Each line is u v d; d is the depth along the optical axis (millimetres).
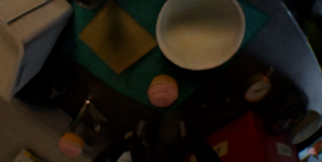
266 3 225
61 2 332
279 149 193
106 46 344
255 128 240
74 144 320
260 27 239
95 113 461
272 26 231
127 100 397
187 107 349
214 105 324
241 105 301
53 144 417
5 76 382
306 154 251
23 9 261
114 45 337
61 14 310
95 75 397
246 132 250
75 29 367
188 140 155
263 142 207
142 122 208
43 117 460
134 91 377
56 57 425
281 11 216
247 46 259
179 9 262
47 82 487
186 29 270
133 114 412
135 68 352
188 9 263
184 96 338
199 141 149
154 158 134
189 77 318
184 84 328
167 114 374
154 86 308
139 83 364
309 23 780
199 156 140
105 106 434
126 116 424
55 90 415
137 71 353
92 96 435
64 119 494
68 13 329
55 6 314
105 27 331
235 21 210
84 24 355
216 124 342
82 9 343
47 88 502
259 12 233
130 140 170
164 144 431
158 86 303
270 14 227
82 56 389
